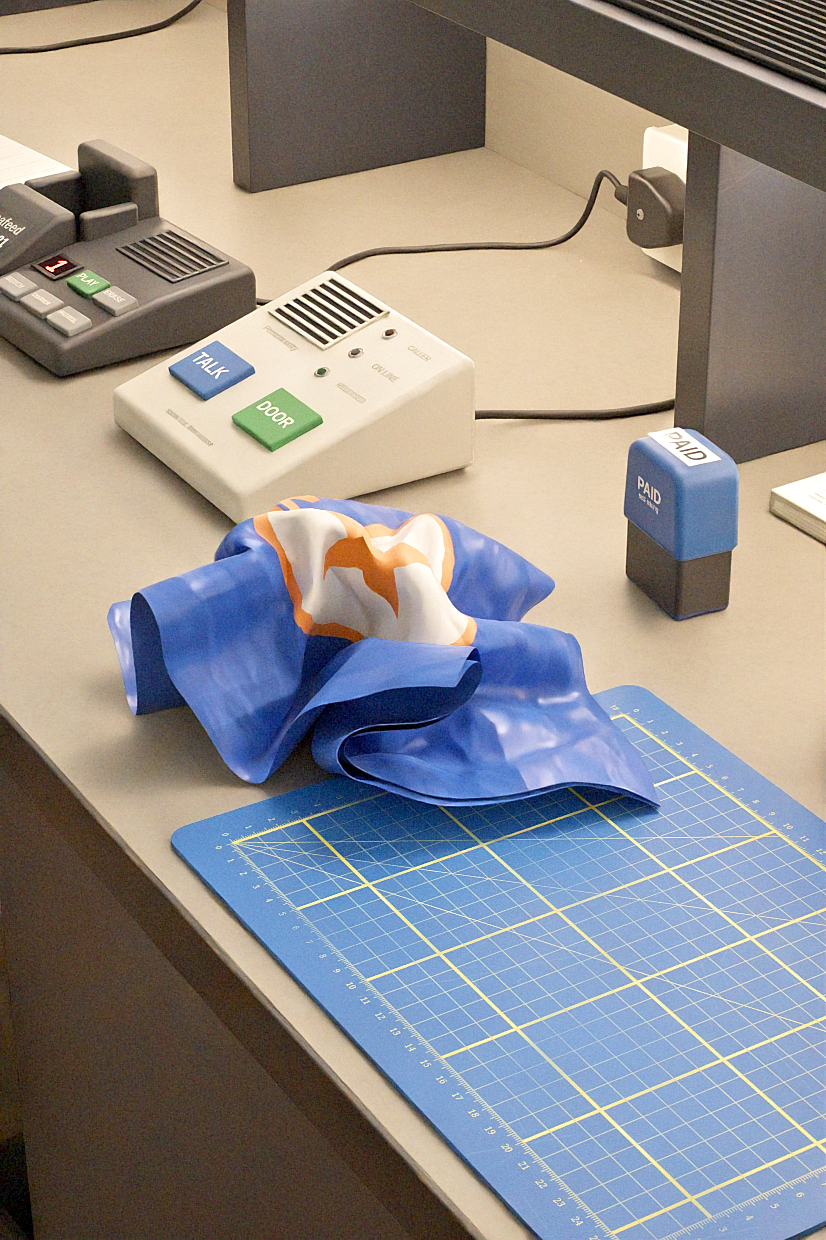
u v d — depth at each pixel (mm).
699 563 1129
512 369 1380
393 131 1651
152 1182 1079
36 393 1354
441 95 1658
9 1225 1617
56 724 1066
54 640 1127
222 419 1255
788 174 1099
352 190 1622
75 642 1125
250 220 1577
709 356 1237
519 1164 826
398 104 1644
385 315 1290
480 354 1397
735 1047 877
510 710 1046
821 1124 842
